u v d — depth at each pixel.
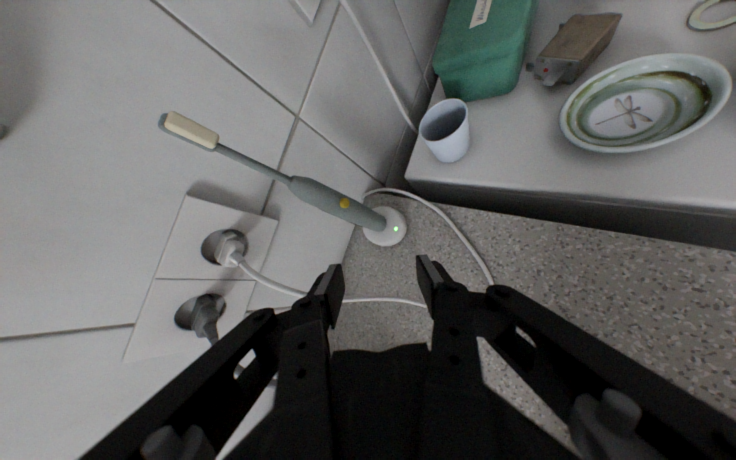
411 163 0.319
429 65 0.404
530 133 0.230
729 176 0.147
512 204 0.276
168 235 0.168
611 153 0.186
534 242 0.197
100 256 0.143
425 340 0.235
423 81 0.402
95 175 0.133
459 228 0.242
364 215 0.237
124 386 0.171
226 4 0.160
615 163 0.183
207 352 0.064
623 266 0.160
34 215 0.120
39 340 0.133
